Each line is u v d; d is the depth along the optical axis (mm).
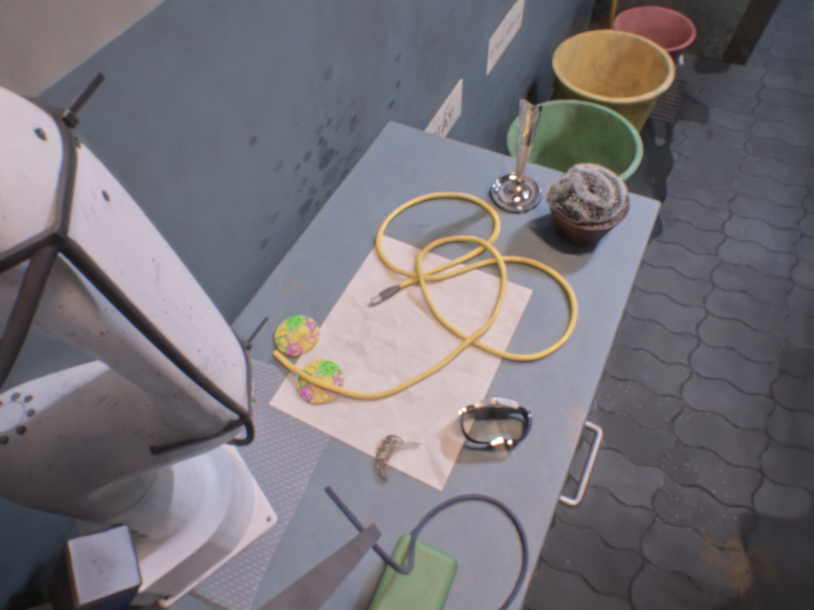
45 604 233
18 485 305
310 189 753
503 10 1234
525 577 497
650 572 1247
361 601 493
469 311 655
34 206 158
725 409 1449
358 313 662
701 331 1580
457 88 1142
